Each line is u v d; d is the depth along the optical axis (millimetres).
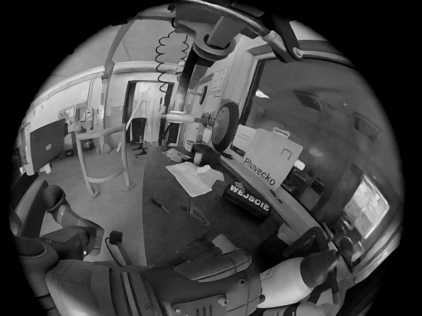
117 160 2303
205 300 55
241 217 552
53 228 522
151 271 64
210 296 58
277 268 211
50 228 479
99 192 1351
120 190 1572
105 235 946
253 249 413
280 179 686
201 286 63
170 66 1879
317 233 170
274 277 194
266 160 782
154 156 881
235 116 305
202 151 953
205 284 65
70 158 1829
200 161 905
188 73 253
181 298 51
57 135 367
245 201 561
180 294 53
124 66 1193
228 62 681
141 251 993
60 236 52
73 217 185
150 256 301
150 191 537
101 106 1559
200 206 545
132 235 1095
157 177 647
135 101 4159
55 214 146
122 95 1971
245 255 89
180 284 59
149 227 383
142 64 1444
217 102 1039
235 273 77
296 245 228
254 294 69
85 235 129
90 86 1004
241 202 573
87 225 172
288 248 252
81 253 89
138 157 2649
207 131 1318
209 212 527
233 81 735
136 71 1547
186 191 609
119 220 1174
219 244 340
